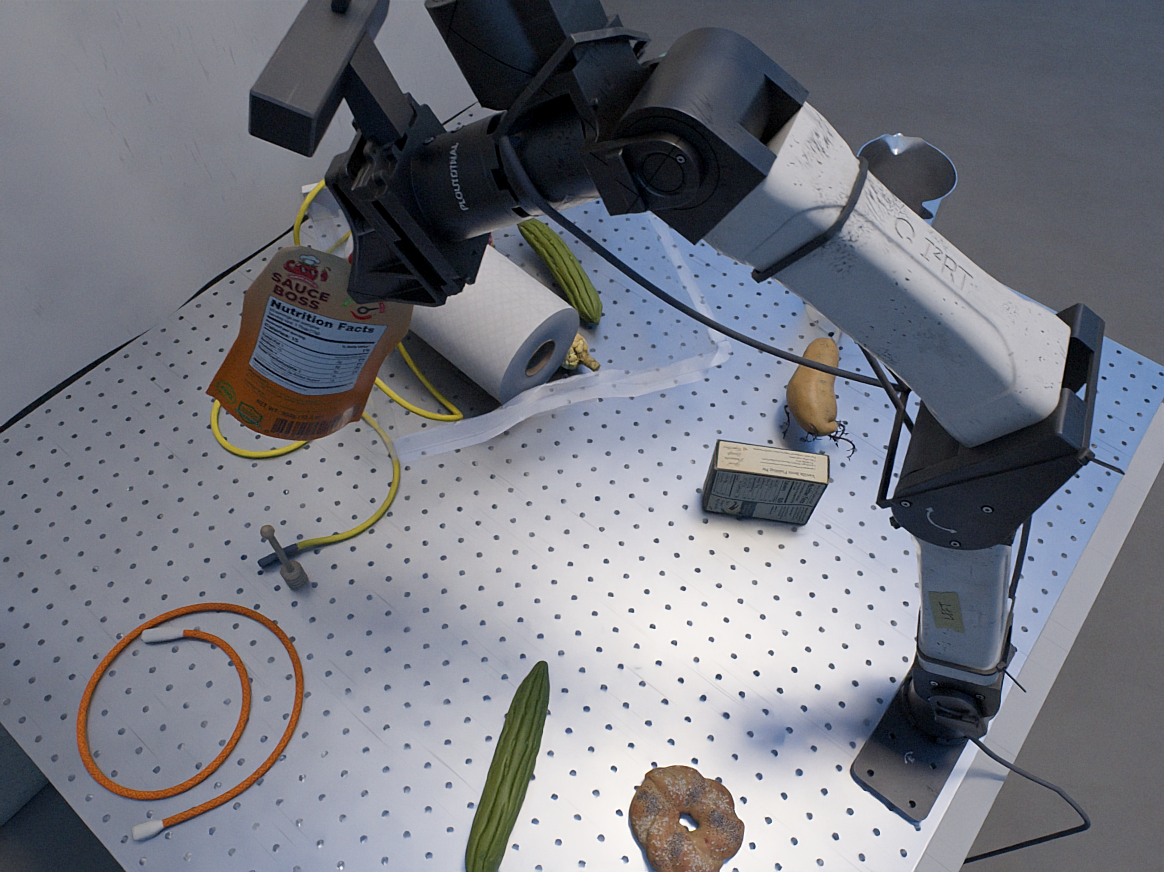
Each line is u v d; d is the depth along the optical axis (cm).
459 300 83.0
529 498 87.4
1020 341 39.7
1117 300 202.7
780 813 71.4
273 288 53.8
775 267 39.7
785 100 38.4
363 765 72.8
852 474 89.8
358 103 41.6
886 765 72.6
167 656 77.6
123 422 91.5
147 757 72.8
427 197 44.5
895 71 251.4
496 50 37.3
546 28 36.3
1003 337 39.3
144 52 80.6
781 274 40.4
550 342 87.8
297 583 80.4
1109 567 84.8
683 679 77.5
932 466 45.0
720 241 39.5
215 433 90.1
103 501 86.2
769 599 81.9
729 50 37.4
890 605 81.8
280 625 79.4
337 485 87.8
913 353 41.0
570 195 42.4
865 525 86.5
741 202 37.2
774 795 72.1
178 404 92.9
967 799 72.5
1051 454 39.4
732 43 37.7
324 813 70.6
